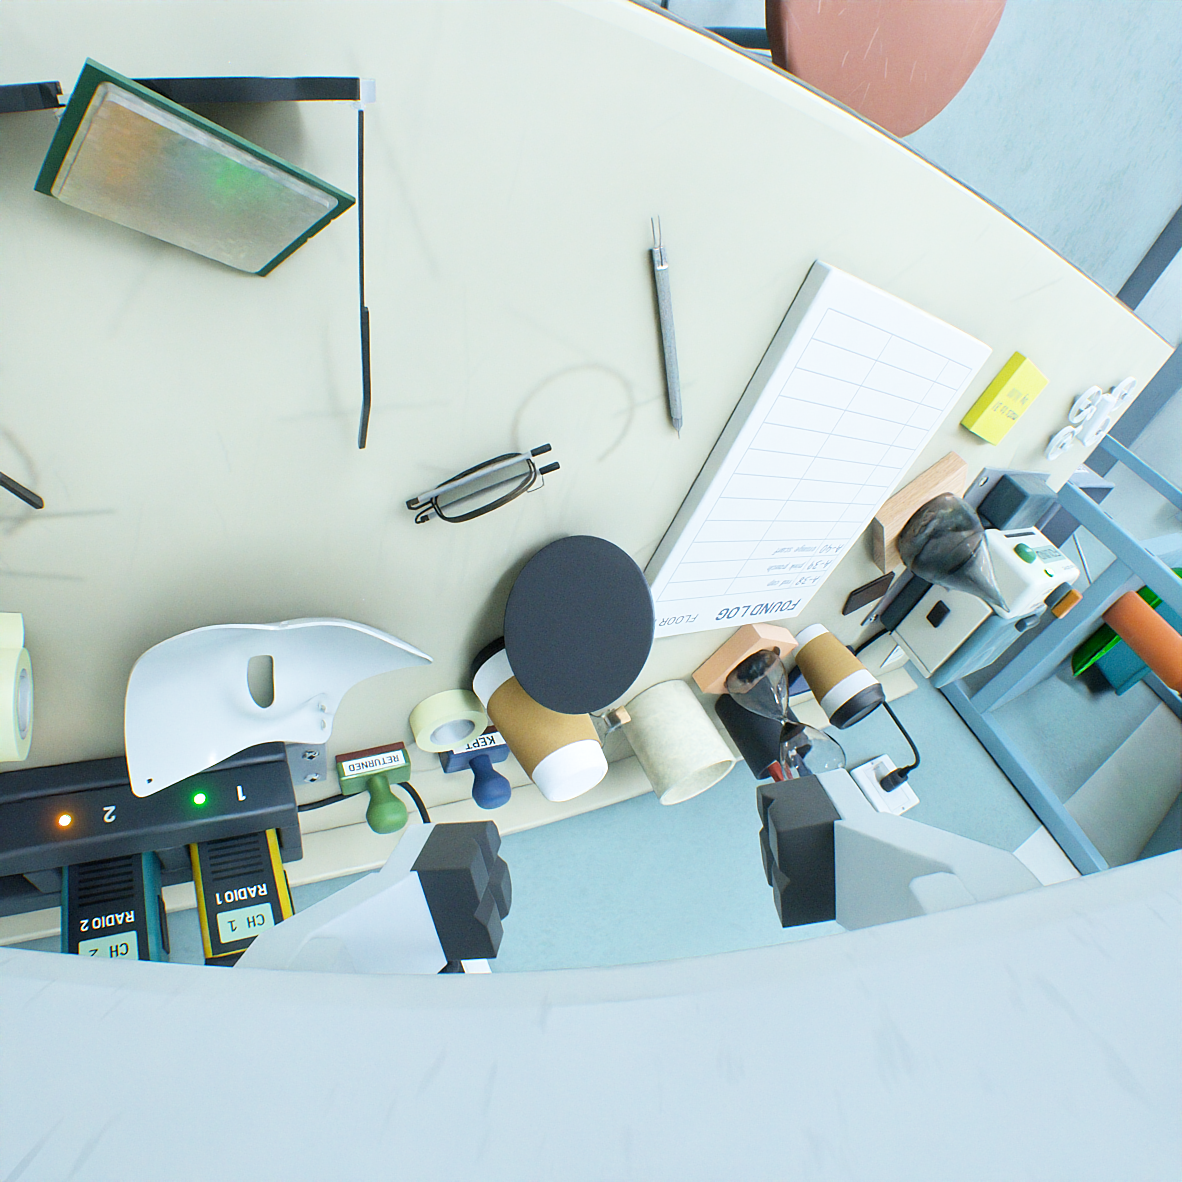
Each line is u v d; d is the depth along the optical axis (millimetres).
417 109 178
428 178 197
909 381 377
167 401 213
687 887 611
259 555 287
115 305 180
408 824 560
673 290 275
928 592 649
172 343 199
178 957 421
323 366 234
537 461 321
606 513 373
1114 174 1372
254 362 219
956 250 323
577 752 369
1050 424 559
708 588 460
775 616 550
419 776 524
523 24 169
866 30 472
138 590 267
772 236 271
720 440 362
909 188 277
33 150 138
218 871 344
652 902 589
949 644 630
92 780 324
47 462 205
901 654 902
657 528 405
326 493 279
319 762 436
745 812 700
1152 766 1032
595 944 542
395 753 458
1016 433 537
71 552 236
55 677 279
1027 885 55
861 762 810
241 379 221
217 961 307
